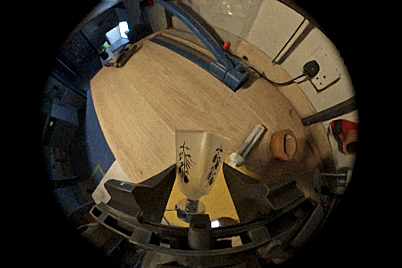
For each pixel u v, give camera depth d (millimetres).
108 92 289
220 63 280
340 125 94
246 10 160
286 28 124
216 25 304
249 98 302
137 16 470
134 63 328
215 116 279
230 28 280
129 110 273
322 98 173
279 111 299
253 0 105
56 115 447
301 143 273
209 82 308
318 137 246
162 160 243
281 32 151
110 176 262
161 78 306
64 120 627
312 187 220
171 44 377
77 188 531
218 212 212
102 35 645
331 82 104
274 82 298
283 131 229
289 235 151
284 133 228
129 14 465
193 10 272
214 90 301
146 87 295
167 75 310
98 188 237
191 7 256
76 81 1377
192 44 375
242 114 285
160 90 293
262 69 323
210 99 292
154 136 258
